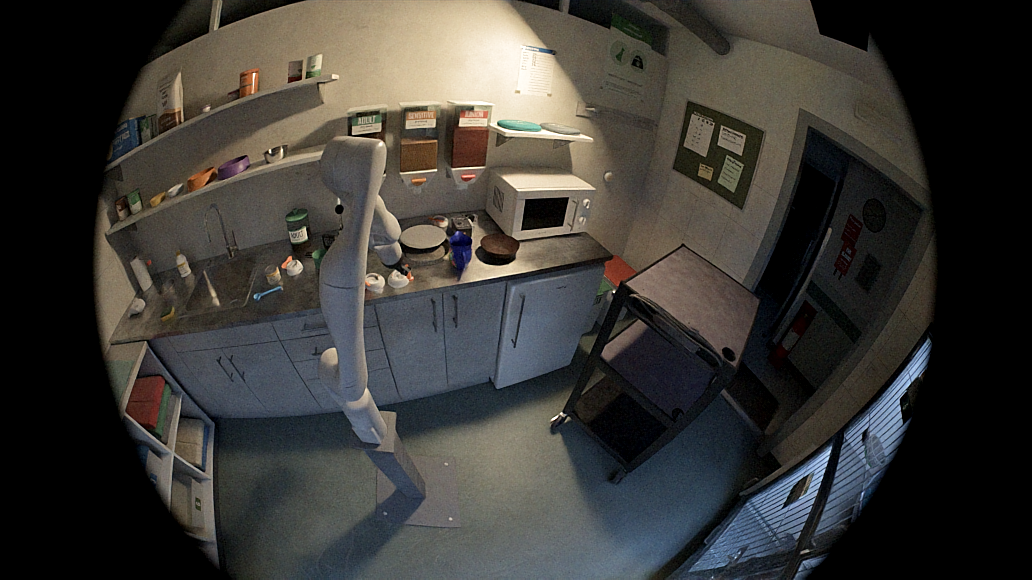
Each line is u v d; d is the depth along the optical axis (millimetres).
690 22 974
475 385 1814
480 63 1257
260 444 1001
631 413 1516
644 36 1459
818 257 1634
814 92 720
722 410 1687
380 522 931
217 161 803
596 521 1087
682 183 1913
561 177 1595
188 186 629
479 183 1662
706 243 1812
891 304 455
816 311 1661
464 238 1251
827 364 1472
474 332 1437
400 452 803
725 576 343
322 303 444
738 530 692
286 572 417
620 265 2387
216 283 990
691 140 1725
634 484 1276
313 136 1079
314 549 631
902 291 381
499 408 1695
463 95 1329
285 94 873
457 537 964
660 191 2124
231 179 765
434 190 1564
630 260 2561
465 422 1579
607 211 2238
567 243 1558
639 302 1014
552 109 1578
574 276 1470
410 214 1575
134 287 508
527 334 1564
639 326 1454
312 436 1220
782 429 1137
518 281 1350
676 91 1712
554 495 1235
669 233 2119
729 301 1057
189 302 715
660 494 1193
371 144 395
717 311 989
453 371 1541
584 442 1536
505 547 946
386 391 1407
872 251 986
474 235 1503
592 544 962
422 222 1554
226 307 779
